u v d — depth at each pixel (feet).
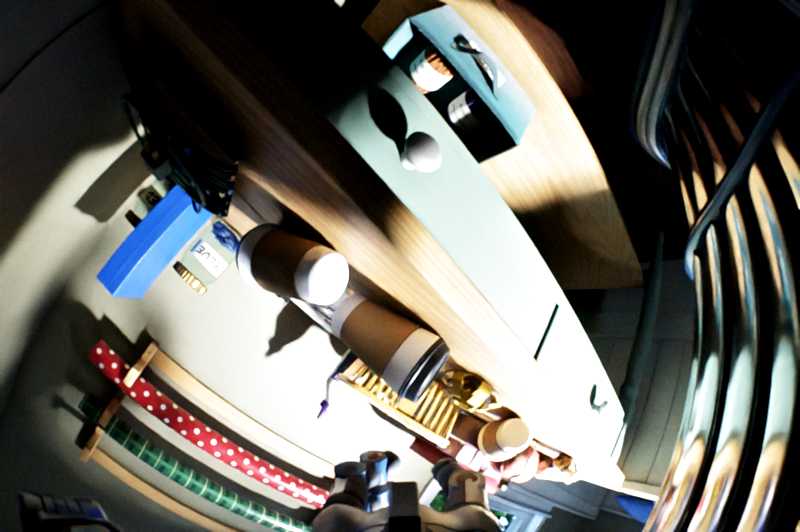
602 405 1.299
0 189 0.444
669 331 2.168
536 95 1.844
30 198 0.653
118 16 0.514
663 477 1.385
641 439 1.755
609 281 2.687
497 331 0.795
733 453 0.274
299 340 2.331
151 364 1.707
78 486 1.108
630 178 2.465
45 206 0.787
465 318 0.737
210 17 0.449
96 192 1.181
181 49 0.500
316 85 0.698
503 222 1.018
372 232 0.662
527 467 1.499
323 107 0.706
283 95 0.537
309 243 0.831
